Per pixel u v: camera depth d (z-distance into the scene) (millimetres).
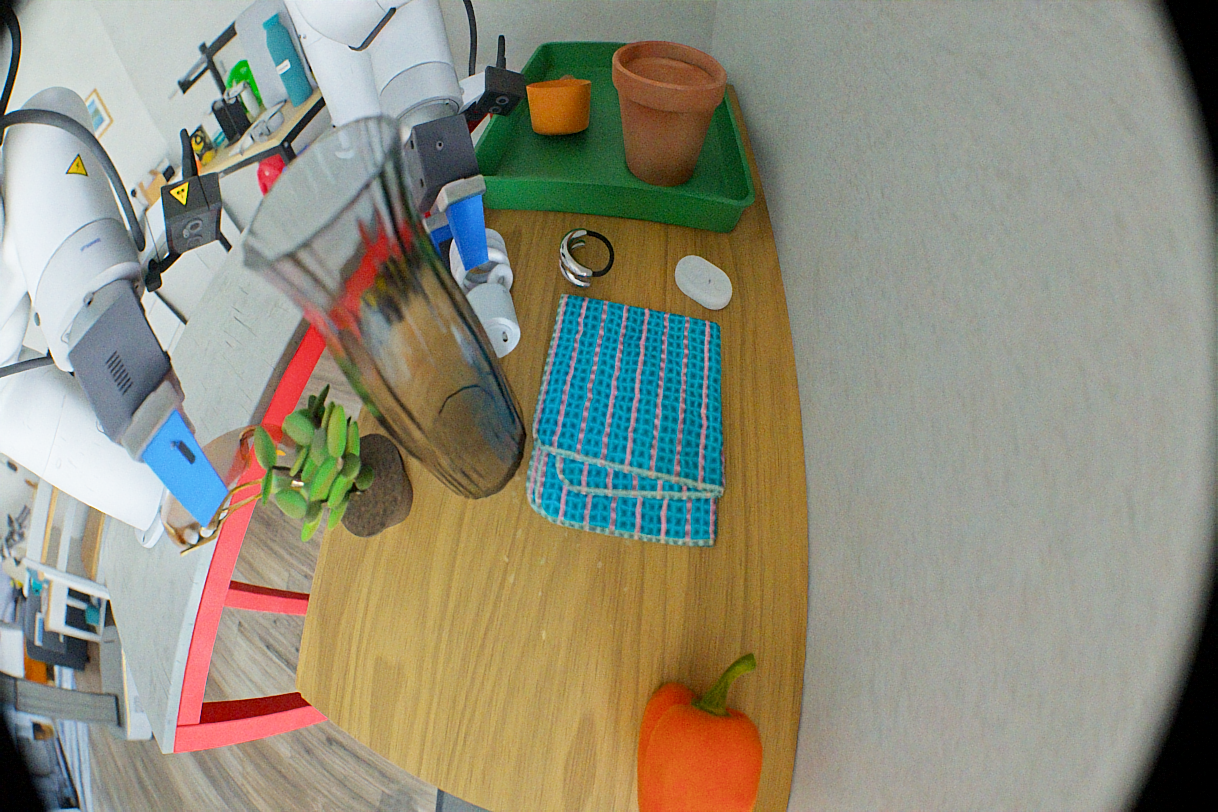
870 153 169
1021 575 51
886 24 126
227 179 1216
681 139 321
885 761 85
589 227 356
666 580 217
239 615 812
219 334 278
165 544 169
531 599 215
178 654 129
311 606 203
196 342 277
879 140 157
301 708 292
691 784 114
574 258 305
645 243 344
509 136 431
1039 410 55
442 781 157
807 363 262
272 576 901
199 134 604
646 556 225
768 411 265
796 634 193
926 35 95
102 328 54
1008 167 64
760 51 377
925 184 120
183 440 90
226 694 656
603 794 157
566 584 219
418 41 205
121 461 132
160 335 906
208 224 127
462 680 190
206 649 165
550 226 359
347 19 153
